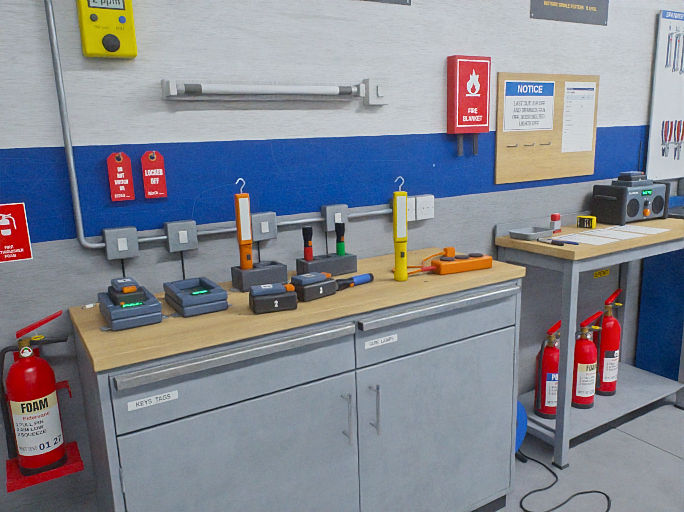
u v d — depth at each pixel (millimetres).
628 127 2735
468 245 2320
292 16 1763
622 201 2492
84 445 1657
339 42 1862
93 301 1602
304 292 1521
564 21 2382
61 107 1456
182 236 1657
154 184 1610
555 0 2334
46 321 1460
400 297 1583
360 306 1517
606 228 2471
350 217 1968
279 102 1789
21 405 1429
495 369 1859
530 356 2648
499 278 1778
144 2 1540
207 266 1758
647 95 2769
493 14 2180
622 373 2825
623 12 2571
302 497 1540
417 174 2122
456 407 1794
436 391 1736
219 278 1785
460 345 1756
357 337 1544
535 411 2446
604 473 2237
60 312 1476
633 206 2532
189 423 1332
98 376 1205
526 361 2639
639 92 2733
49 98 1462
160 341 1272
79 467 1497
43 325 1546
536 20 2302
